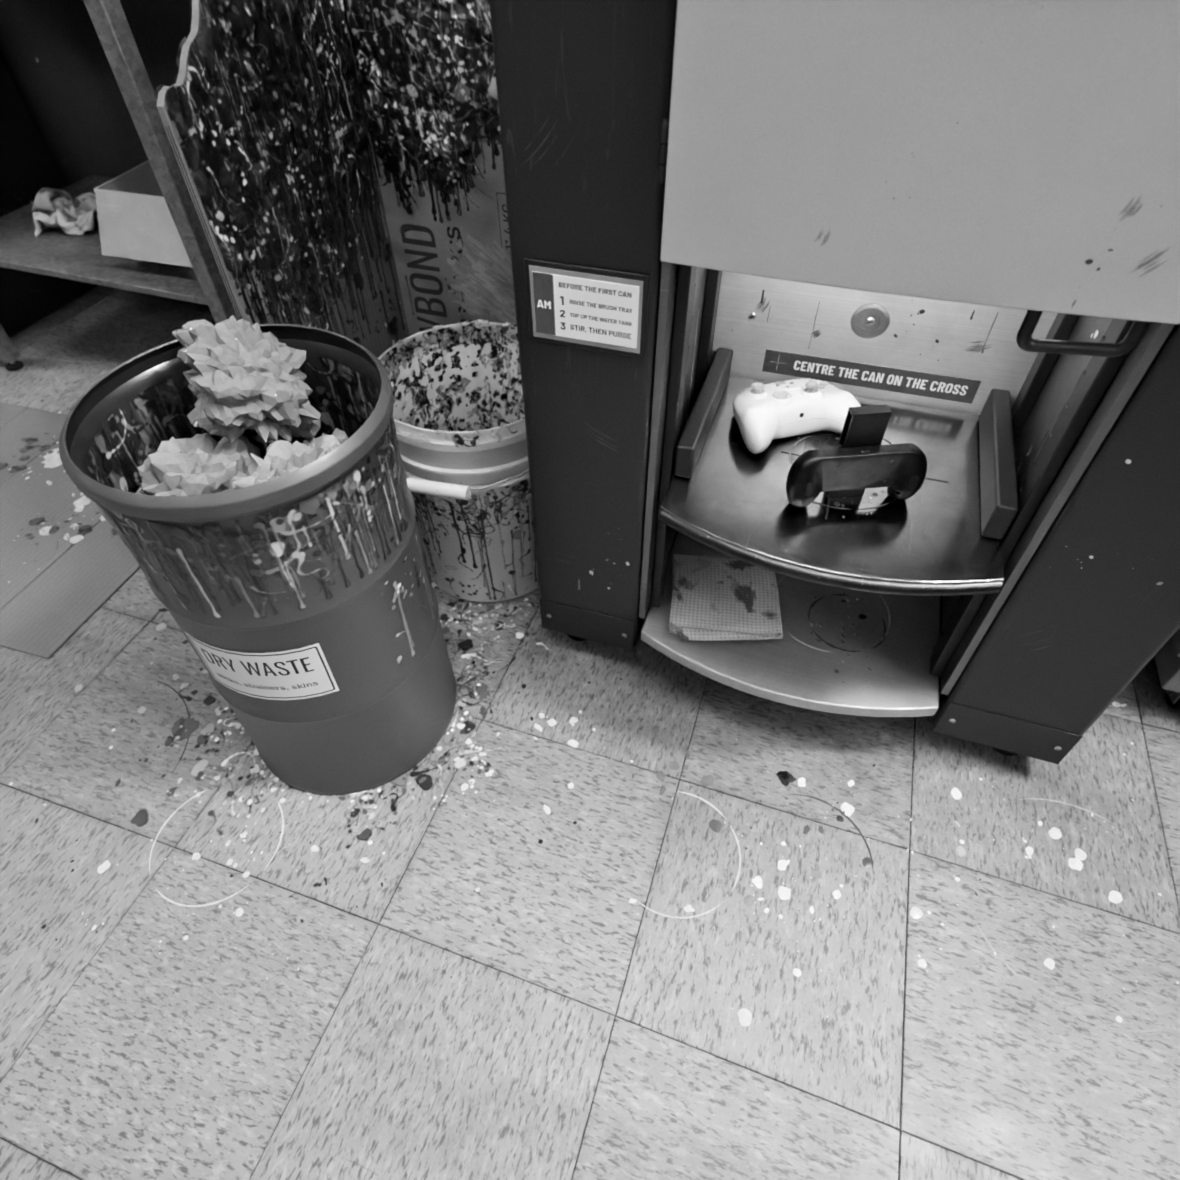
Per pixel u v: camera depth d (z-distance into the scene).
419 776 1.056
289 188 0.944
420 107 1.019
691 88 0.584
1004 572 0.848
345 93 1.007
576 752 1.080
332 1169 0.764
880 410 0.793
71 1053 0.838
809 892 0.940
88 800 1.044
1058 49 0.497
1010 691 0.942
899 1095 0.798
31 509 1.460
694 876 0.956
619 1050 0.828
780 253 0.642
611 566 1.026
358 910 0.934
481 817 1.015
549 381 0.844
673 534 1.179
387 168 1.101
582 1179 0.755
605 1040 0.835
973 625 0.917
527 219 0.721
